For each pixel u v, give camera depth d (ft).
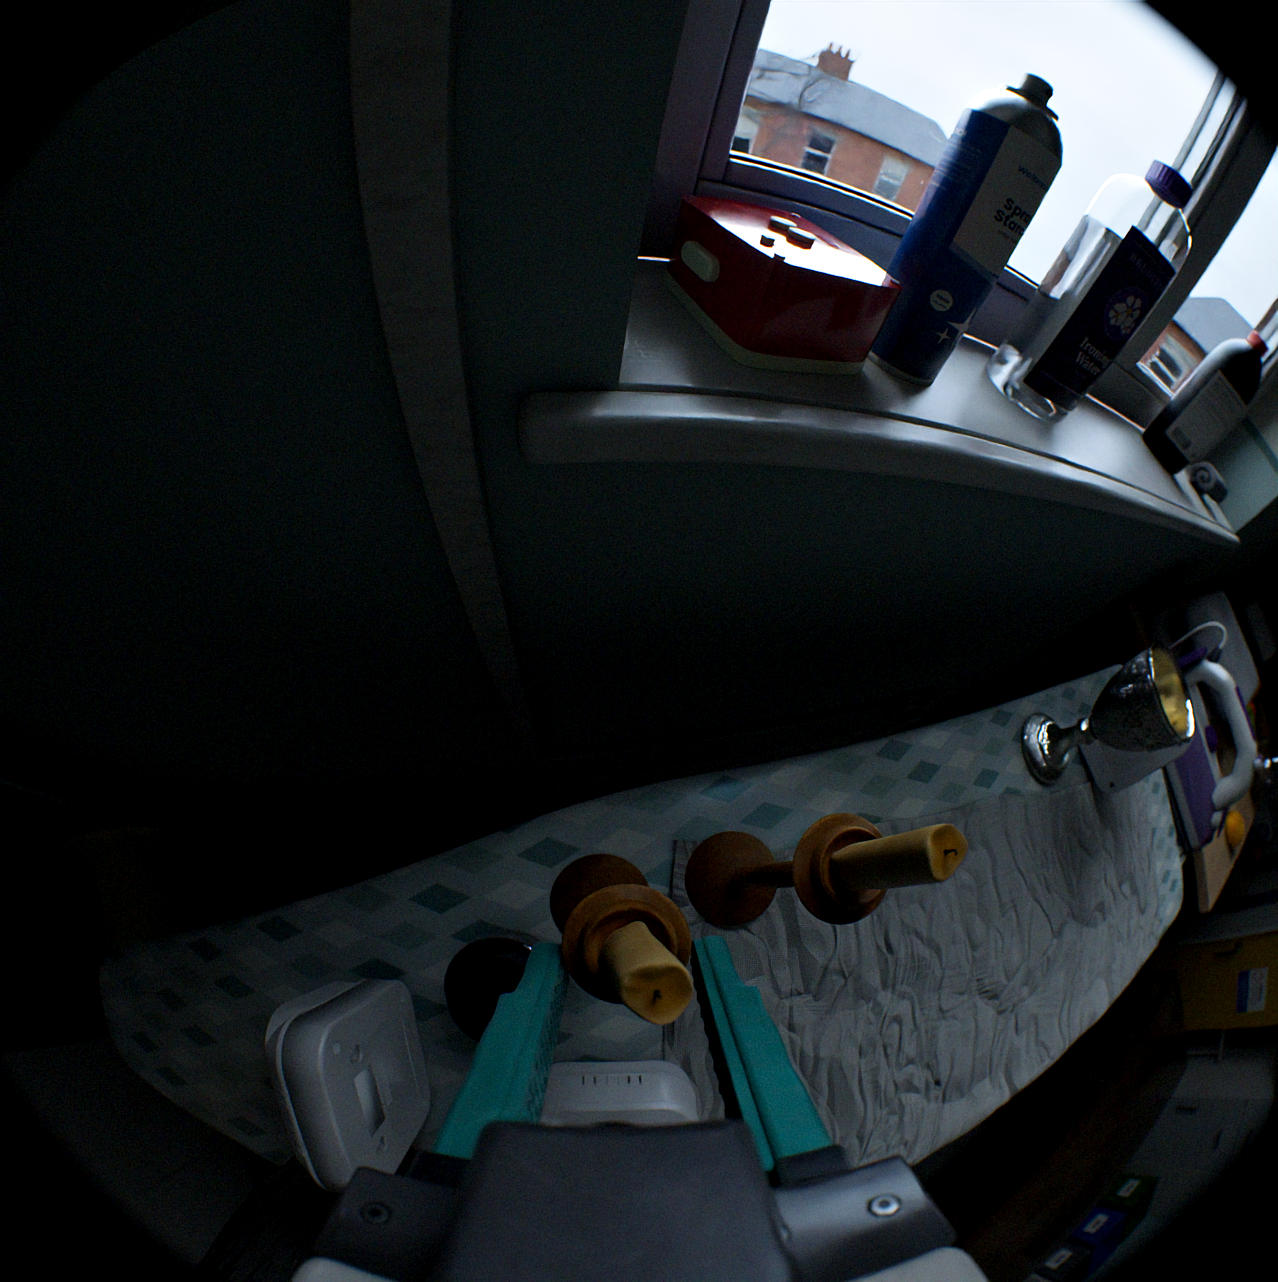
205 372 0.358
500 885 0.786
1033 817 1.001
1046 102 0.223
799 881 0.457
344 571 0.786
